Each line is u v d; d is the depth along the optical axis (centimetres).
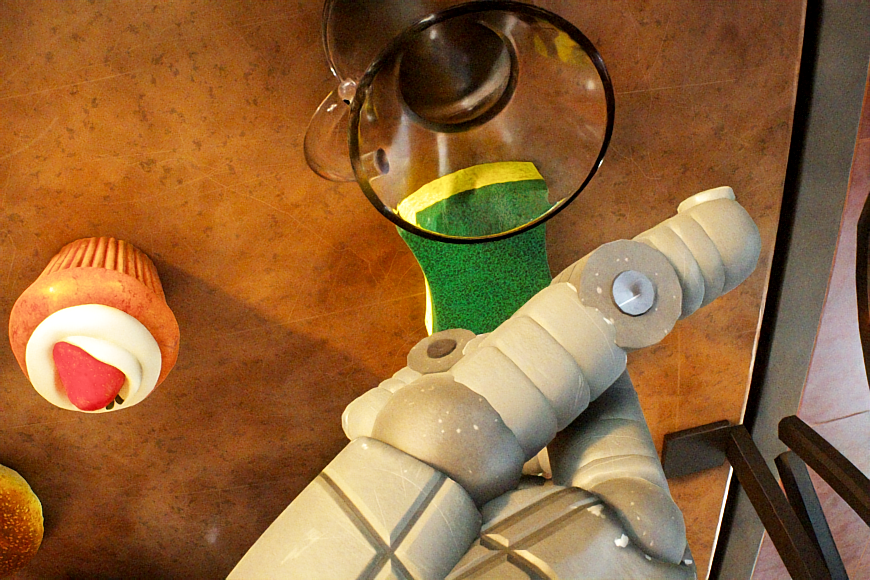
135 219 39.7
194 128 37.6
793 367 56.1
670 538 9.9
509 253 41.4
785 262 50.3
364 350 47.0
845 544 192.5
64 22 33.5
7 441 46.5
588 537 9.5
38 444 47.0
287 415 48.9
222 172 39.1
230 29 35.2
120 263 37.9
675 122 41.8
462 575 9.4
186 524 53.1
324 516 9.6
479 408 10.3
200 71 36.0
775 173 44.8
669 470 57.4
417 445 10.1
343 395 48.8
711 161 43.6
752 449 55.0
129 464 49.1
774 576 194.1
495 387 10.5
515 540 9.6
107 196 38.7
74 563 53.7
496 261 41.5
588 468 10.7
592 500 10.0
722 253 11.5
